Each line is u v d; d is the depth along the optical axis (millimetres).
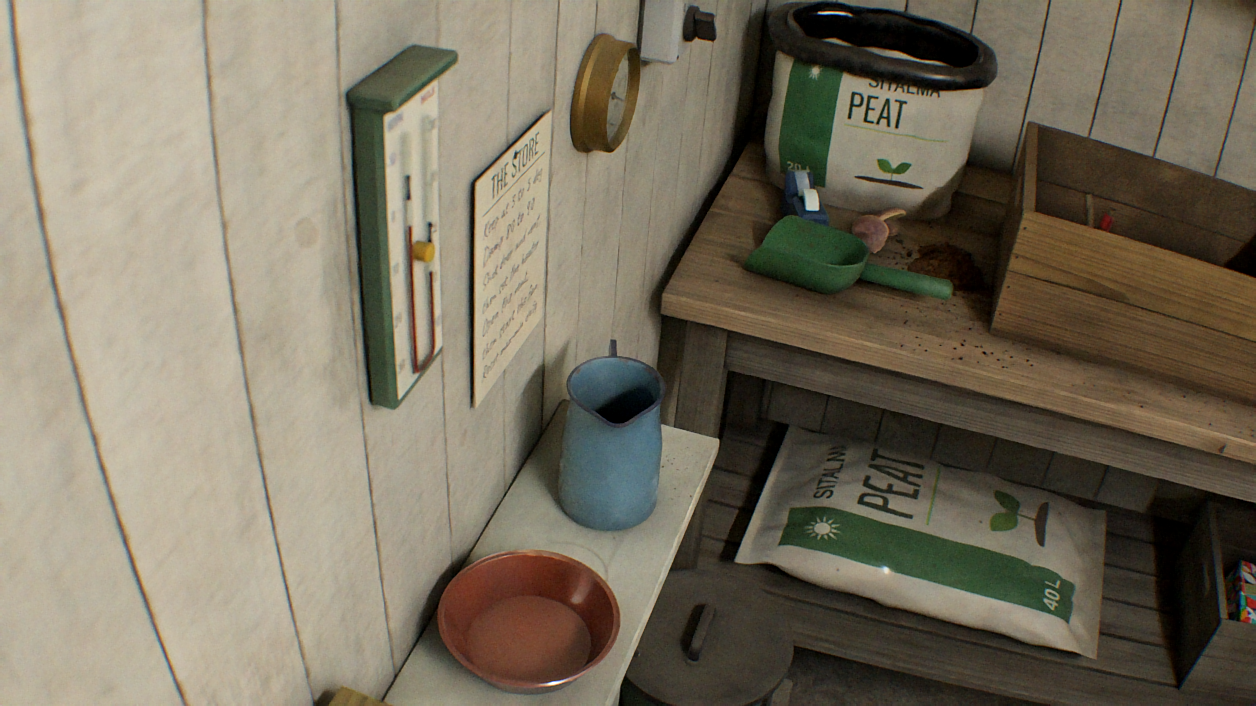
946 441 2264
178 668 570
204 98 482
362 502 777
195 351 530
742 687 1509
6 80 347
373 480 787
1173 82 1702
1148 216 1621
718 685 1509
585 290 1216
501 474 1082
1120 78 1731
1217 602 1716
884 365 1454
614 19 1065
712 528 2060
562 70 959
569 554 1047
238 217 539
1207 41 1634
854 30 1761
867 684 2047
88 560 471
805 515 1976
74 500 453
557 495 1109
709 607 1586
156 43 433
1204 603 1782
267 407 616
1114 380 1425
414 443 847
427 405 855
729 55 1666
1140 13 1653
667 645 1560
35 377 410
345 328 690
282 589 682
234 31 488
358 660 831
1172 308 1369
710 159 1717
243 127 521
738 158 1966
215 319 542
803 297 1517
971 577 1862
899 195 1686
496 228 886
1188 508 2166
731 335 1564
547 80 931
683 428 1668
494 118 840
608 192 1206
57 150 390
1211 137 1727
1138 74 1715
